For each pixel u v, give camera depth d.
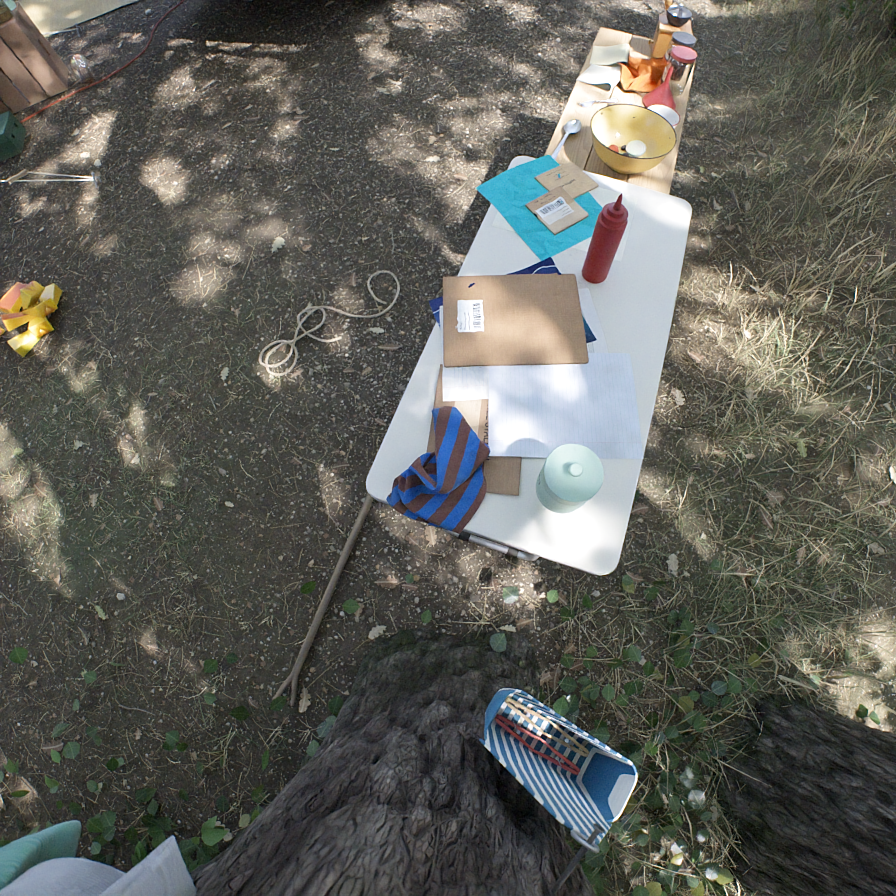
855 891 0.710
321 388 1.558
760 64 2.170
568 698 1.144
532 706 0.607
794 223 1.627
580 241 0.934
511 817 0.425
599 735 1.103
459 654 1.084
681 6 1.296
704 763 1.030
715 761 1.140
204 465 1.453
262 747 1.166
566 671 1.260
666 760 1.139
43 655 1.224
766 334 1.513
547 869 0.365
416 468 0.713
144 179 1.931
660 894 0.953
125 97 2.181
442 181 1.917
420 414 0.793
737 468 1.382
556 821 0.570
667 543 1.357
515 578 1.352
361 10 2.464
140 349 1.604
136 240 1.794
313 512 1.408
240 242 1.785
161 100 2.154
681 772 1.137
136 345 1.609
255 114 2.086
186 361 1.588
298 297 1.691
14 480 1.417
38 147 2.049
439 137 2.021
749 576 1.273
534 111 2.106
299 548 1.369
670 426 1.500
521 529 0.726
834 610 1.143
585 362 0.827
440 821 0.365
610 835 1.098
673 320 1.664
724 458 1.412
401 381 1.574
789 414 1.387
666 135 1.184
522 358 0.827
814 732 0.978
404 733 0.593
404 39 2.331
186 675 1.228
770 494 1.280
